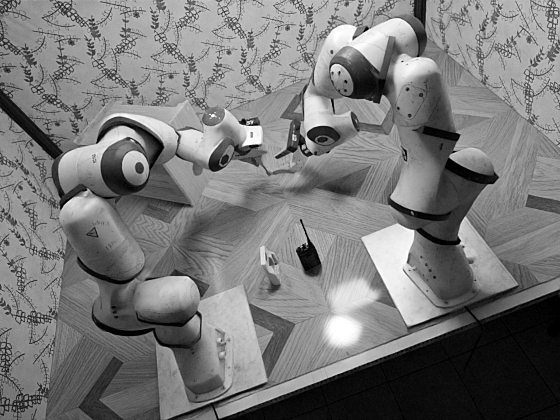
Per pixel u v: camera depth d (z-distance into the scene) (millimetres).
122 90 1640
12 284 1234
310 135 1132
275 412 1767
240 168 1592
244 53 1666
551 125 1239
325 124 1104
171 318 836
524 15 1170
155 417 1073
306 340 1090
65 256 1558
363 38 729
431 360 1723
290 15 1598
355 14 1671
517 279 1036
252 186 1512
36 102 1578
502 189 1210
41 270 1391
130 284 857
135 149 732
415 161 782
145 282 870
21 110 1582
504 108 1407
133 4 1411
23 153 1551
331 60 748
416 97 701
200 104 1791
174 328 881
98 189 731
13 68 1460
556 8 1050
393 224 1240
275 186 1479
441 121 723
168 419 1051
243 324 1156
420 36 746
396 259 1150
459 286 998
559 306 1517
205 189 1573
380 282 1135
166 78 1654
